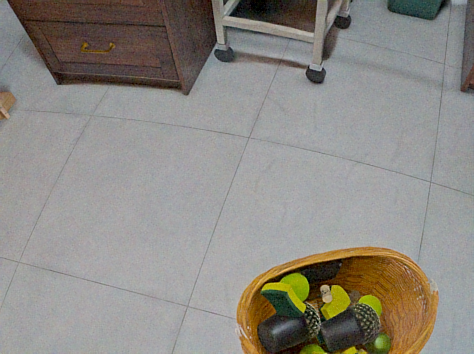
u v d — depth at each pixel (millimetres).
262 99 1347
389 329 1149
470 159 1287
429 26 1444
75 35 1134
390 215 1239
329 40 1417
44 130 1346
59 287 1204
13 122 1364
